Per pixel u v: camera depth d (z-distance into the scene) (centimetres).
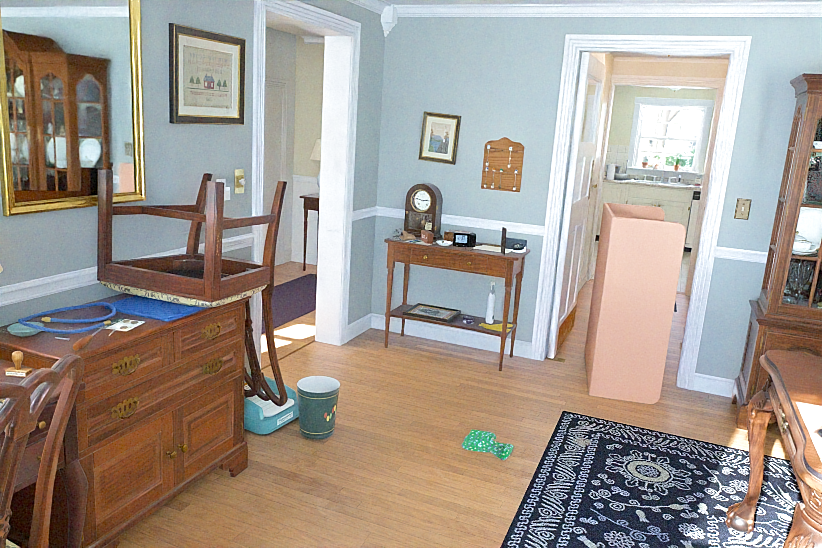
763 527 268.0
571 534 255.0
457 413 356.8
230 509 257.8
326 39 413.1
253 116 326.0
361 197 451.5
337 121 420.4
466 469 299.2
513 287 446.8
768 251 377.6
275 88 632.4
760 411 251.4
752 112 373.2
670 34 382.2
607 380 388.7
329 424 318.7
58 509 206.8
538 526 258.8
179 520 248.9
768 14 360.5
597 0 379.3
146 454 230.0
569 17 402.0
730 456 326.8
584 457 316.3
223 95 301.5
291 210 690.9
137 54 251.1
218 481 276.7
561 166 418.7
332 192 431.2
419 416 350.1
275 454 301.6
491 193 440.9
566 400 383.4
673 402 390.6
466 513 265.2
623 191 927.9
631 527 262.1
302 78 659.4
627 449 327.2
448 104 441.4
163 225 279.7
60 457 183.5
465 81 434.1
